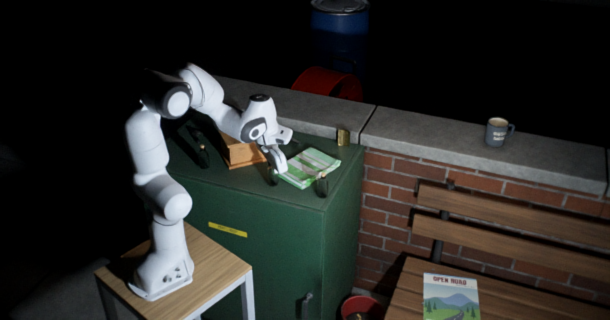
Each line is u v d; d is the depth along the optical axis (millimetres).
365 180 2510
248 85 2735
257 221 2167
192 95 1616
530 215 2160
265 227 2167
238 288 2427
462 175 2309
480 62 5198
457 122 2439
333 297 2471
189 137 2450
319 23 4189
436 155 2279
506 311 2181
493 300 2227
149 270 1830
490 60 5235
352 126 2410
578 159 2200
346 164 2279
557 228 2140
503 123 2276
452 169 2313
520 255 2238
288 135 1995
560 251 2170
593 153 2235
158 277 1827
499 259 2455
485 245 2278
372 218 2607
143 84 1568
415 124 2425
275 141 1992
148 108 1584
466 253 2506
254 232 2206
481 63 5179
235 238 2266
